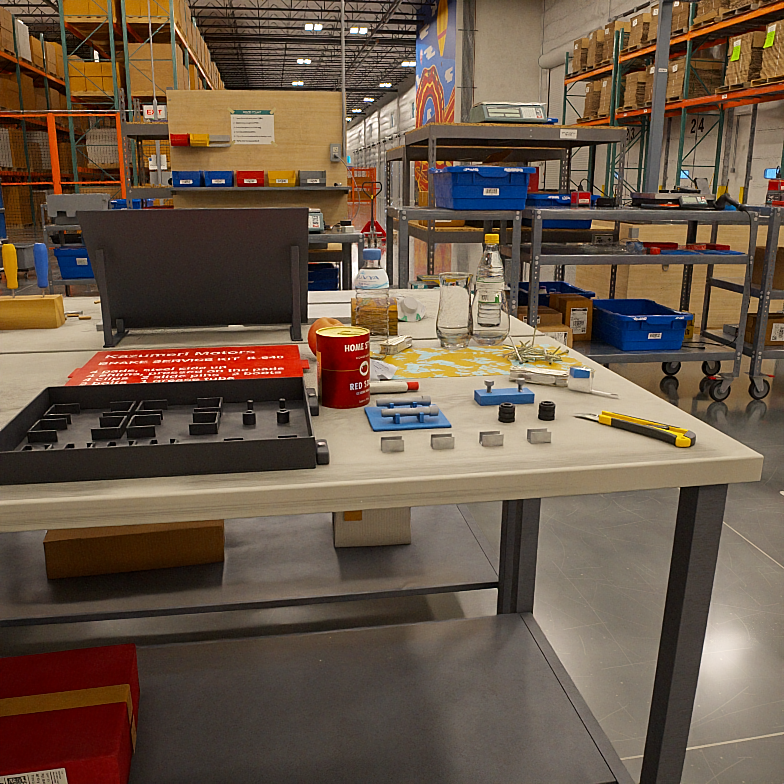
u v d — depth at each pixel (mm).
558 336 3906
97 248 1449
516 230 3579
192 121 4633
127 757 1226
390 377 1242
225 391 1095
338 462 876
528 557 1683
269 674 1497
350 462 876
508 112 4258
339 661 1540
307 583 1845
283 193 4848
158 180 10705
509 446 930
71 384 1155
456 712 1389
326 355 1067
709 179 17930
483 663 1534
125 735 1209
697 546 963
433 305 2002
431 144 4181
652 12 17542
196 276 1542
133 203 8998
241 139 4711
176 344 1514
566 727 1347
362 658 1551
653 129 4149
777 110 15299
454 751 1290
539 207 3967
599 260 3748
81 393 1060
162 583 1838
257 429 983
